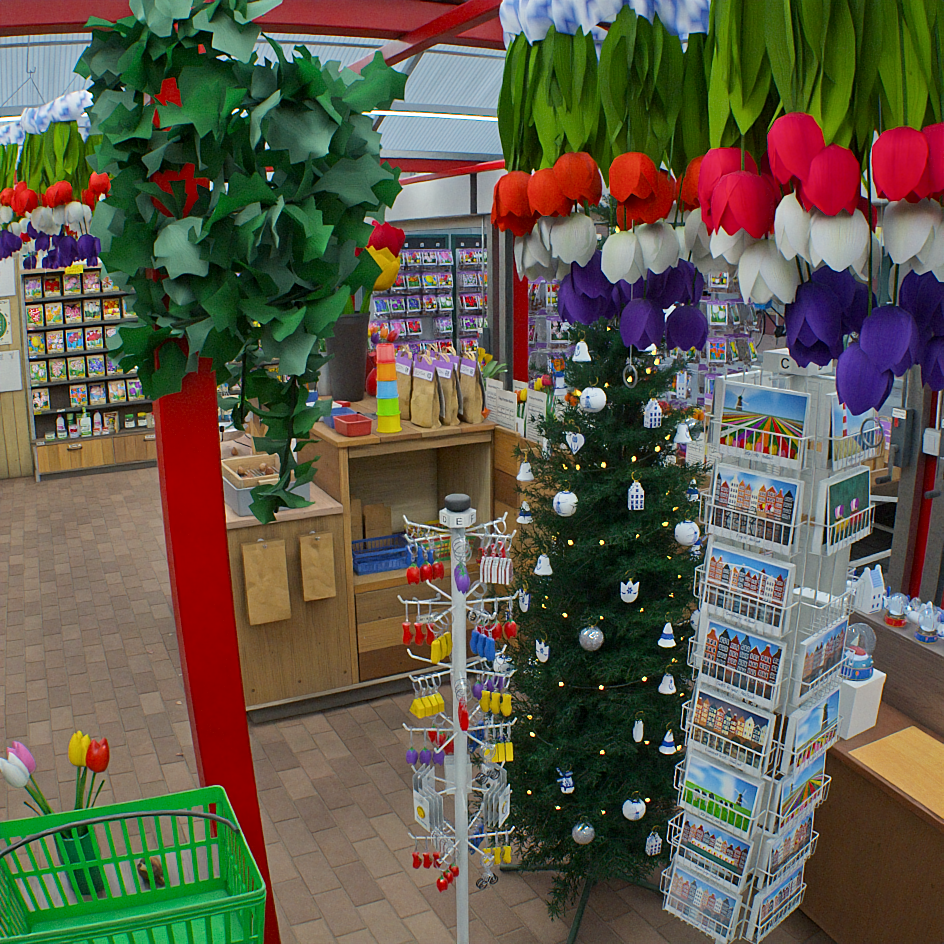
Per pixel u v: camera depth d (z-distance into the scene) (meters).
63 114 2.271
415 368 3.664
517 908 2.441
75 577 5.081
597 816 2.082
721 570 1.317
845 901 2.001
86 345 7.442
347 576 3.518
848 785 2.007
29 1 1.369
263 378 1.645
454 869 1.593
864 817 1.947
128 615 4.558
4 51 3.311
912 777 1.872
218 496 1.467
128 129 1.182
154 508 6.524
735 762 1.335
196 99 1.078
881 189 0.662
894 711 2.190
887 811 1.869
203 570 1.480
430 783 1.634
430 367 3.566
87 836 1.356
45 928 1.261
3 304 7.072
